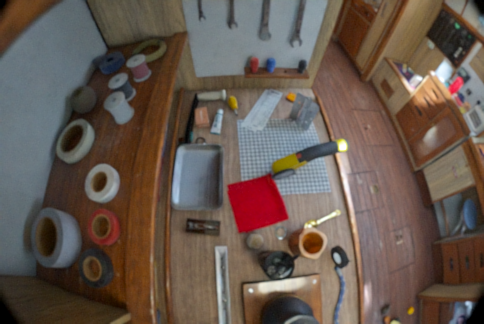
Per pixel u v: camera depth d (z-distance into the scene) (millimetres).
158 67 448
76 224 258
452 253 861
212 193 575
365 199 1438
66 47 323
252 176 601
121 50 506
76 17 324
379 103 1974
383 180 1516
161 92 389
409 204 1396
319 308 398
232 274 469
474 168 769
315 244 471
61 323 98
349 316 391
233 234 521
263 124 691
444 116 1063
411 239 1240
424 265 1102
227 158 630
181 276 460
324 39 561
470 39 712
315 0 424
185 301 426
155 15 452
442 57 1171
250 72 654
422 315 814
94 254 228
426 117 1288
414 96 1407
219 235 508
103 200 277
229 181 594
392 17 1399
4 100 170
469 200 886
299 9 440
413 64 1653
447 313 559
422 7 1020
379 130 1781
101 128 360
